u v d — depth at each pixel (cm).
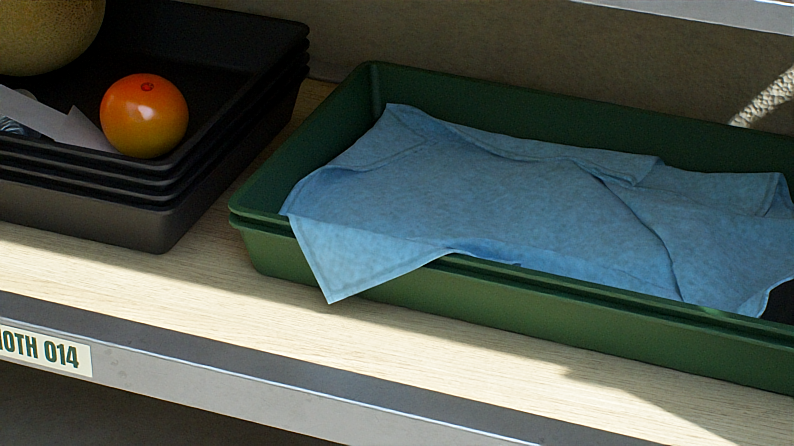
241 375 135.1
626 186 156.6
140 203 146.9
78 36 164.8
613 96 178.0
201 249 152.0
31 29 161.4
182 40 173.8
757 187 156.6
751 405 133.3
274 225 143.5
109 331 139.9
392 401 132.3
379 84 169.0
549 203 153.1
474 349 139.3
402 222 150.8
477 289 139.1
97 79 170.5
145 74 153.6
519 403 133.1
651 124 160.3
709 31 170.7
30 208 152.4
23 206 152.5
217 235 154.1
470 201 155.4
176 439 160.6
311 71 182.9
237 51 172.1
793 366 131.7
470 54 181.6
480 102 165.8
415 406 131.8
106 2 175.5
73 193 148.2
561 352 139.2
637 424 131.0
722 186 157.7
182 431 161.7
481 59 181.4
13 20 160.8
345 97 163.9
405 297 143.0
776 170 157.3
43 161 147.5
